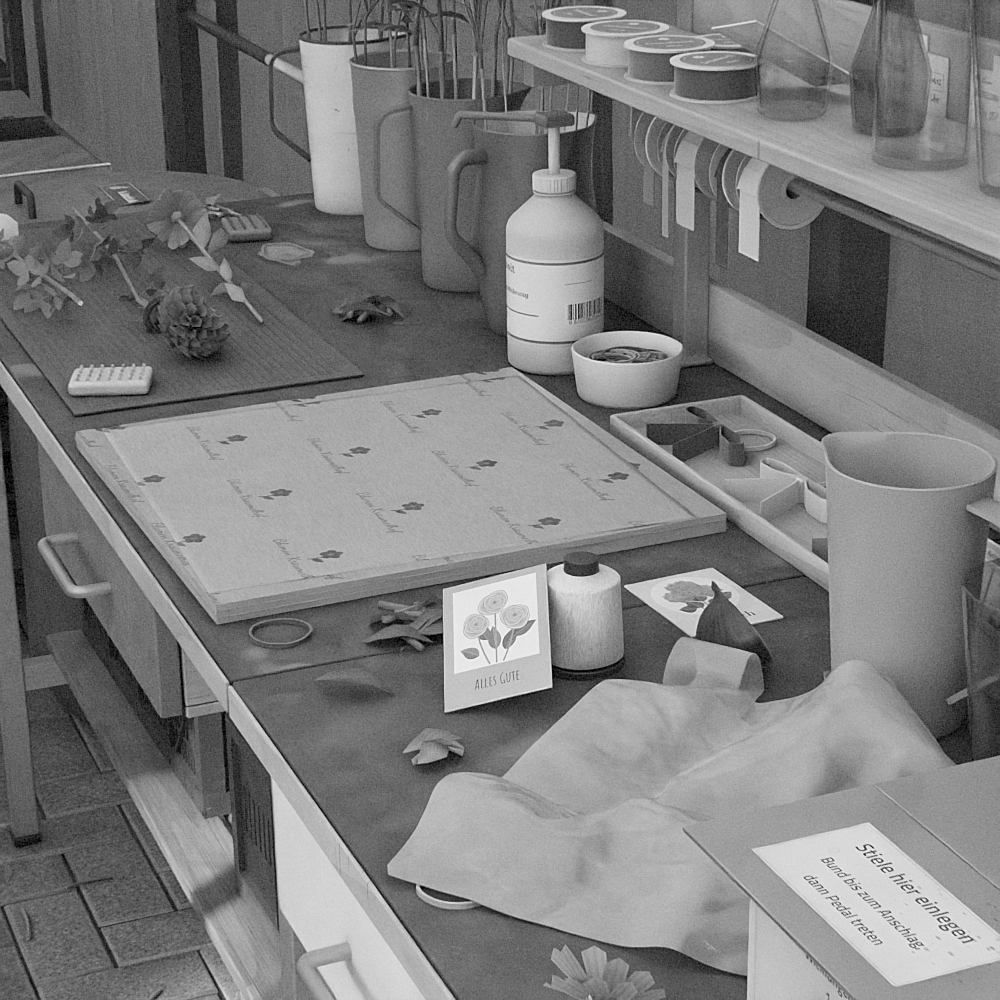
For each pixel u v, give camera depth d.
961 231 1.640
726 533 2.055
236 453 2.215
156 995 2.994
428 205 2.763
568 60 2.238
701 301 2.497
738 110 2.006
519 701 1.747
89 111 6.309
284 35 4.562
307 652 1.835
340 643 1.850
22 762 3.328
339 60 3.066
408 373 2.499
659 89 2.097
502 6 2.576
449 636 1.771
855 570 1.635
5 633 3.253
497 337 2.617
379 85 2.888
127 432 2.278
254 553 1.981
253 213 3.171
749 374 2.440
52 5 6.706
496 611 1.769
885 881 1.250
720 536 2.049
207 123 5.156
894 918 1.215
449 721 1.717
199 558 1.972
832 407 2.286
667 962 1.408
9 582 3.230
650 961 1.410
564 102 3.421
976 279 2.473
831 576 1.668
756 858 1.276
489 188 2.555
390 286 2.820
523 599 1.767
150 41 5.694
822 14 2.140
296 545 1.996
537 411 2.317
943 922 1.211
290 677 1.792
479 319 2.684
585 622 1.765
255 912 2.601
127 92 5.855
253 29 4.848
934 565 1.613
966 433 2.068
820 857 1.275
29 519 3.552
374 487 2.124
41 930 3.153
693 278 2.484
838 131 1.920
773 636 1.849
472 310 2.719
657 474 2.146
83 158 4.078
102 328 2.658
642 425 2.307
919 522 1.599
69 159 4.072
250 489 2.125
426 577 1.951
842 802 1.334
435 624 1.857
